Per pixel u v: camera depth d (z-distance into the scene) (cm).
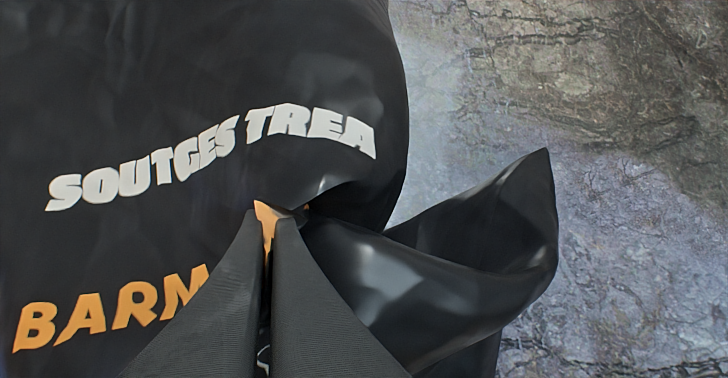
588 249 20.9
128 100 14.7
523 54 21.9
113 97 14.9
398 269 10.8
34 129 14.8
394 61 14.2
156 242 12.9
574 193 21.2
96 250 13.0
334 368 6.6
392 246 11.1
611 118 22.2
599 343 20.4
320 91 12.6
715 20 24.0
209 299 7.8
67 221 13.5
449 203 17.9
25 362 11.7
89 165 14.2
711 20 23.9
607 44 22.7
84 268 12.8
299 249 9.5
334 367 6.7
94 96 15.0
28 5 16.3
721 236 22.2
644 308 21.0
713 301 21.6
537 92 21.7
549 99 21.8
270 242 10.5
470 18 21.7
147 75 14.8
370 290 10.5
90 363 11.4
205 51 14.3
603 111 22.1
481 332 11.6
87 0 16.5
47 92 15.2
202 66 14.1
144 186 13.6
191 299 7.8
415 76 20.8
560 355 20.0
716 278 21.8
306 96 12.5
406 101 13.8
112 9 16.3
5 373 11.9
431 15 21.4
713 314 21.5
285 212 10.6
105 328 11.9
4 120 14.9
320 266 11.2
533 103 21.6
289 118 12.0
